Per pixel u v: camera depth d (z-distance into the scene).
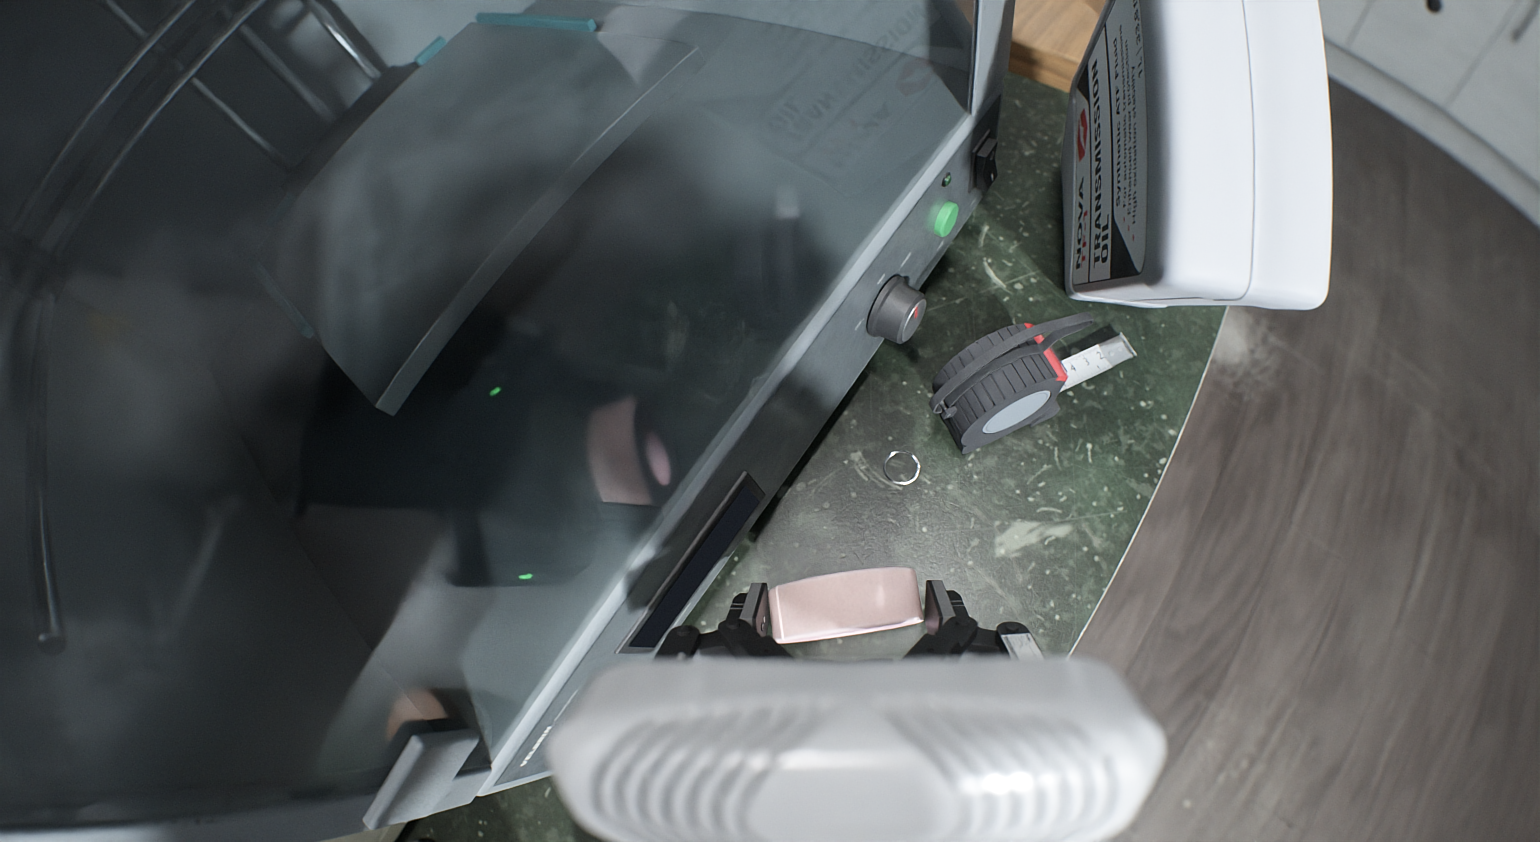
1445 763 0.636
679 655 0.200
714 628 0.309
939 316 0.338
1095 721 0.066
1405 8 0.773
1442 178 0.989
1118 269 0.197
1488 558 0.723
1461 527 0.767
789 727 0.072
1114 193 0.199
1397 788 0.663
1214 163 0.128
